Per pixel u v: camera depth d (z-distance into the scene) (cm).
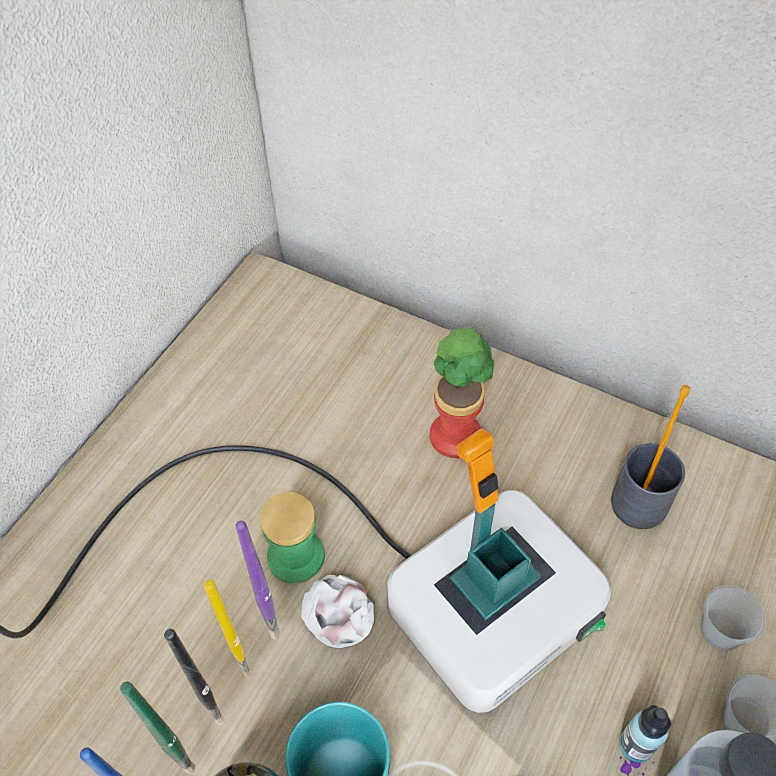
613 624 71.7
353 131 83.1
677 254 75.1
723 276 74.5
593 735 66.8
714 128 65.0
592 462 80.4
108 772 49.1
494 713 67.8
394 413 83.8
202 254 88.9
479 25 68.3
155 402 84.9
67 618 72.6
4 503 76.2
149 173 76.5
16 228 65.2
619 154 70.7
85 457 81.5
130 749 66.7
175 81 74.8
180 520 77.6
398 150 82.1
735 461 80.3
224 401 84.9
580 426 82.7
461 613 66.9
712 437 81.8
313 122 84.8
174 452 81.6
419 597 67.8
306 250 100.4
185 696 68.9
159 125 75.2
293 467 80.6
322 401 84.7
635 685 68.9
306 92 82.4
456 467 80.3
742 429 87.0
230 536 76.7
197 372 86.9
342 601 68.8
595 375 91.8
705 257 73.9
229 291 92.9
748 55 59.9
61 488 79.6
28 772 65.8
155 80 72.5
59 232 69.4
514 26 66.9
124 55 68.2
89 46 64.6
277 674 69.7
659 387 88.4
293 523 69.3
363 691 68.9
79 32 63.3
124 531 77.1
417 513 77.7
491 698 64.4
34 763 66.2
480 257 87.3
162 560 75.5
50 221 68.0
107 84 67.8
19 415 73.5
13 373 70.9
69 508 78.5
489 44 69.1
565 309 86.8
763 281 72.8
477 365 70.5
